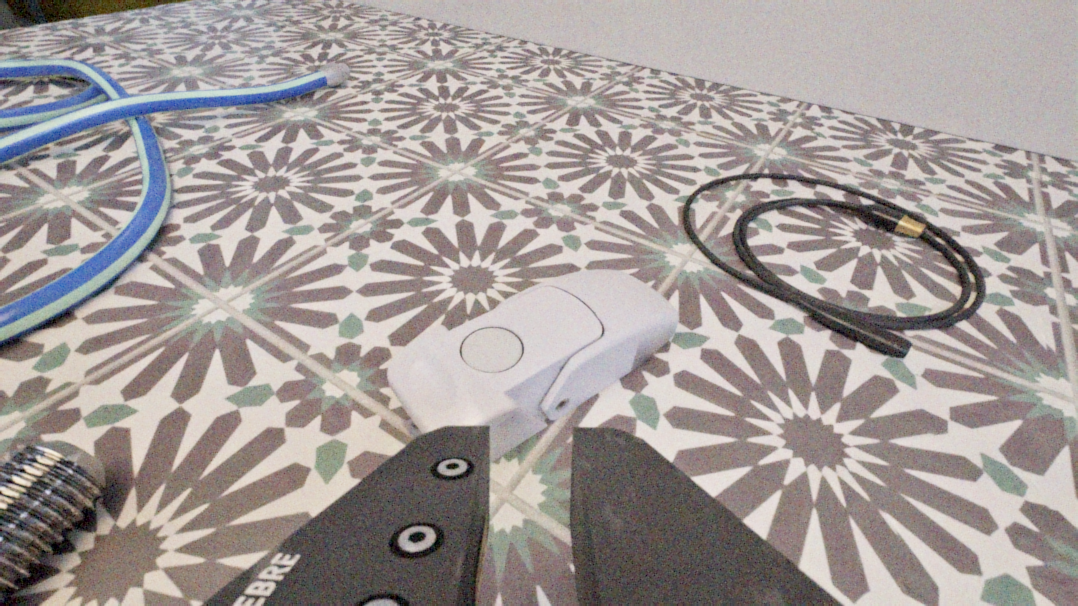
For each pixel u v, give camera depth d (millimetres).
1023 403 217
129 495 175
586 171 366
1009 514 179
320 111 434
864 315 252
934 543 171
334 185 340
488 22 632
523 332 197
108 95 401
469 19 645
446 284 266
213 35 596
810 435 202
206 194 326
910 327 247
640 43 543
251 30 617
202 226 299
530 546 166
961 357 237
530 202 331
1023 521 178
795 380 223
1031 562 167
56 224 296
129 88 461
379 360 225
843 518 177
